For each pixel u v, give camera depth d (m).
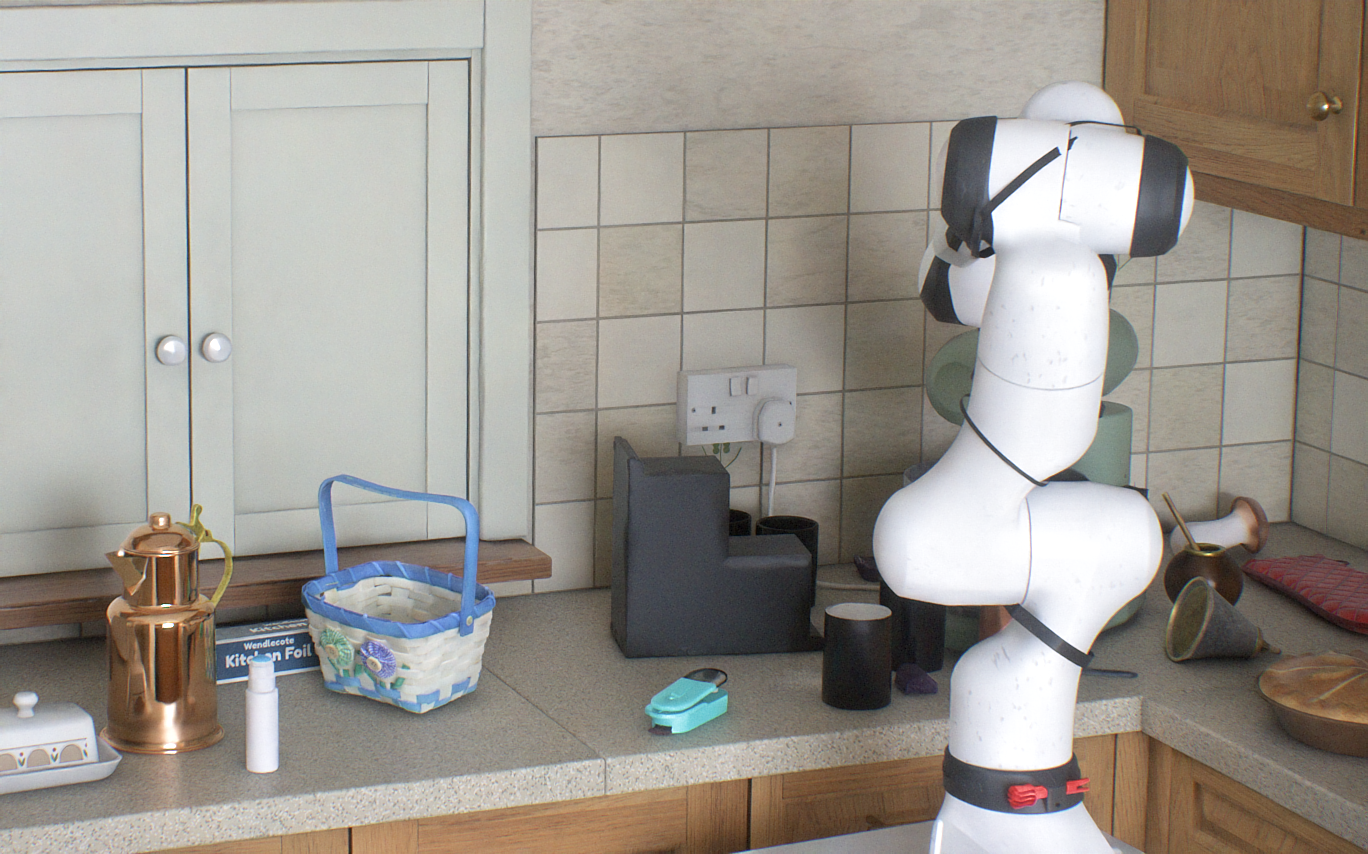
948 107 3.962
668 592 3.580
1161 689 3.492
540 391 3.811
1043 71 4.004
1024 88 3.998
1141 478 4.152
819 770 3.375
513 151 3.737
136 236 3.612
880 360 3.977
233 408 3.690
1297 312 4.201
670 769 3.264
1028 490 2.756
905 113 3.941
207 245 3.637
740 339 3.899
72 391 3.615
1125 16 3.970
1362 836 3.107
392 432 3.769
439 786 3.170
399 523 3.784
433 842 3.220
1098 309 2.687
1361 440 4.091
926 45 3.936
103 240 3.599
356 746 3.267
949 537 2.781
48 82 3.537
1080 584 2.800
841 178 3.914
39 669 3.526
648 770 3.255
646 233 3.828
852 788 3.394
